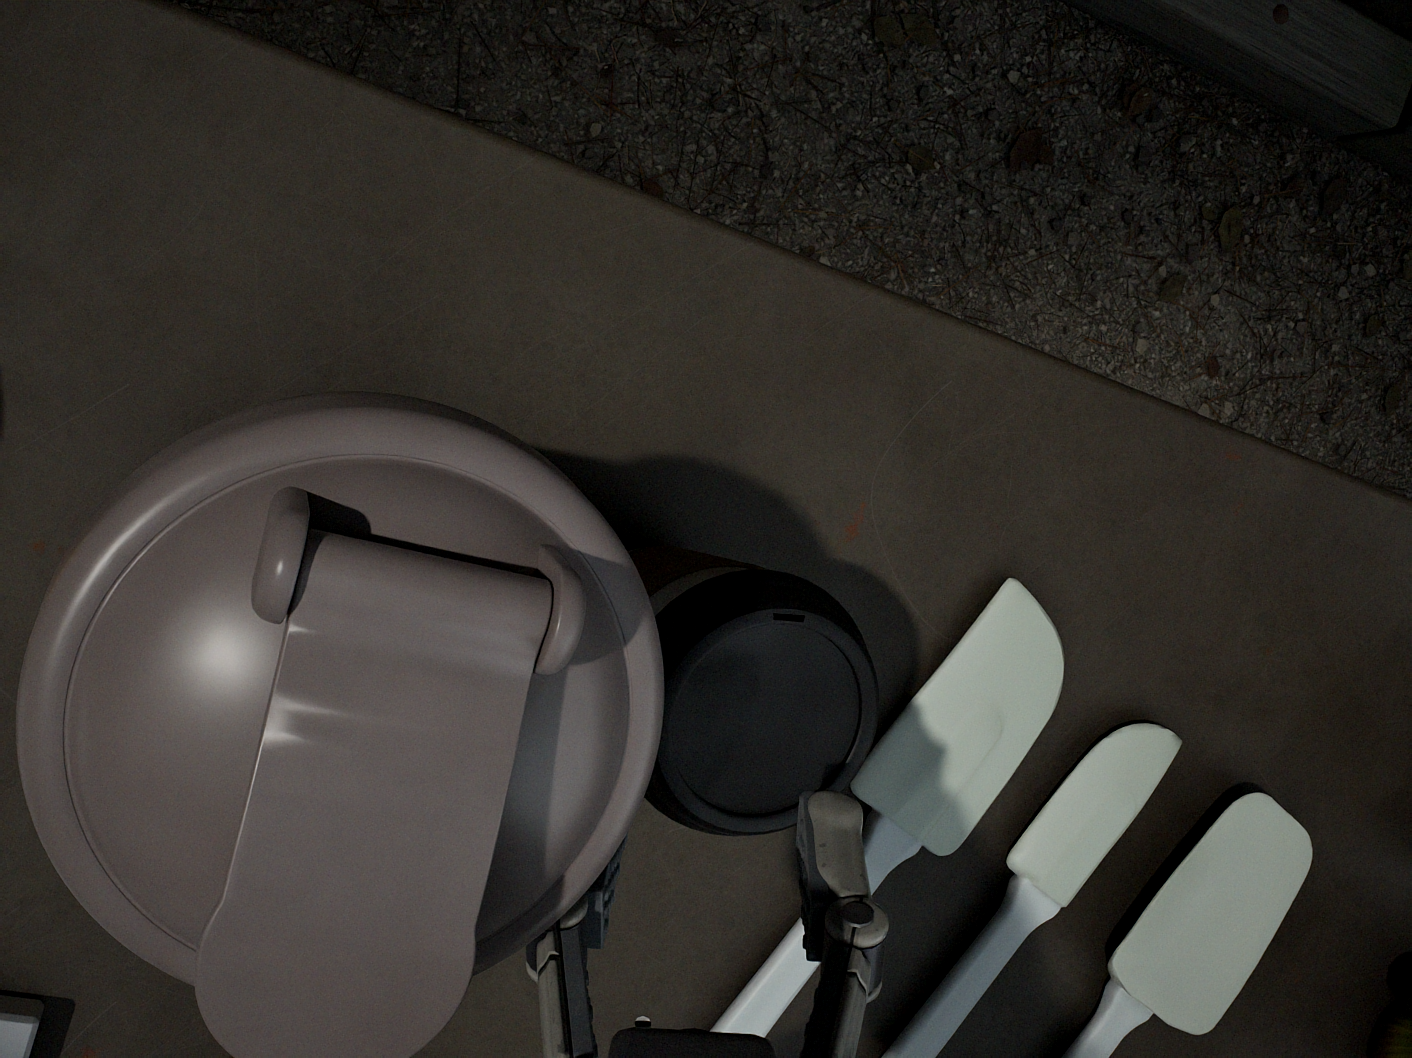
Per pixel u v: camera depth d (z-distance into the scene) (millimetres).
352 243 357
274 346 355
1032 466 438
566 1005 221
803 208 1399
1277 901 484
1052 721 458
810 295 402
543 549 195
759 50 1355
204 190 343
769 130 1373
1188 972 477
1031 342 1516
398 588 173
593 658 201
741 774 304
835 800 273
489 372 374
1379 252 1654
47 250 333
